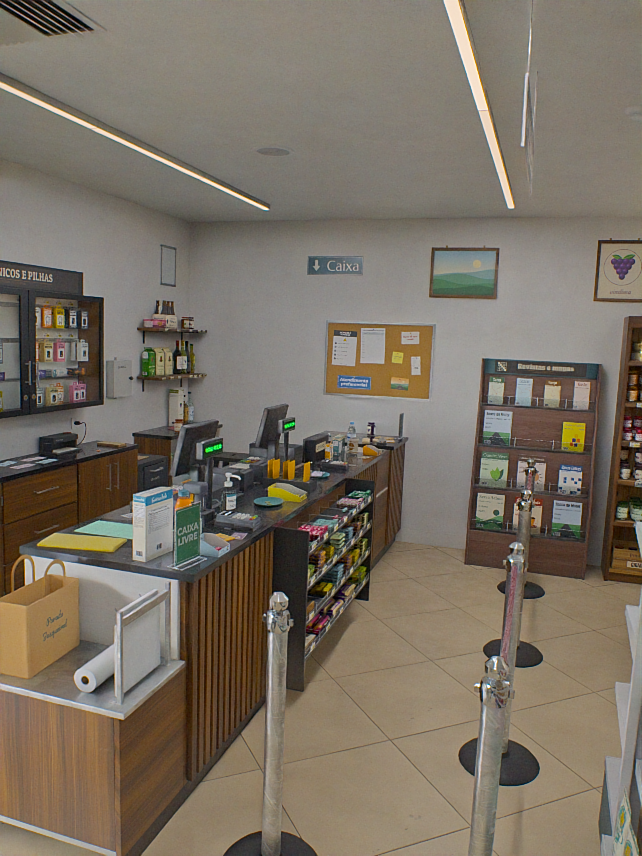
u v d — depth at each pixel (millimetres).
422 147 3627
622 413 5087
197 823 2483
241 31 2300
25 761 2234
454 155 3757
